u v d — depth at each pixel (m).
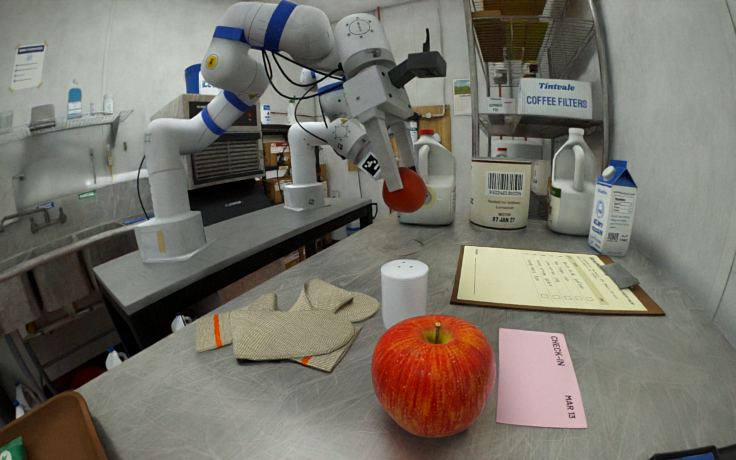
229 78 0.364
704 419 0.077
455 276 0.399
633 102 0.432
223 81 0.362
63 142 0.827
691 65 0.180
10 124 0.463
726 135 0.143
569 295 0.309
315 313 0.302
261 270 1.634
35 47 0.437
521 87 0.716
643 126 0.403
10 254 0.564
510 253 0.472
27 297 0.507
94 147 1.026
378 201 2.886
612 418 0.130
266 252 0.543
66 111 0.793
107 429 0.120
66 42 0.621
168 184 0.425
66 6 0.493
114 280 0.347
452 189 0.666
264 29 0.323
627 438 0.108
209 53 0.334
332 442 0.156
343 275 0.428
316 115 2.917
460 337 0.157
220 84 0.367
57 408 0.103
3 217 0.457
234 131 1.403
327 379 0.218
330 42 0.372
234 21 0.316
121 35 0.946
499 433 0.151
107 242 0.900
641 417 0.118
